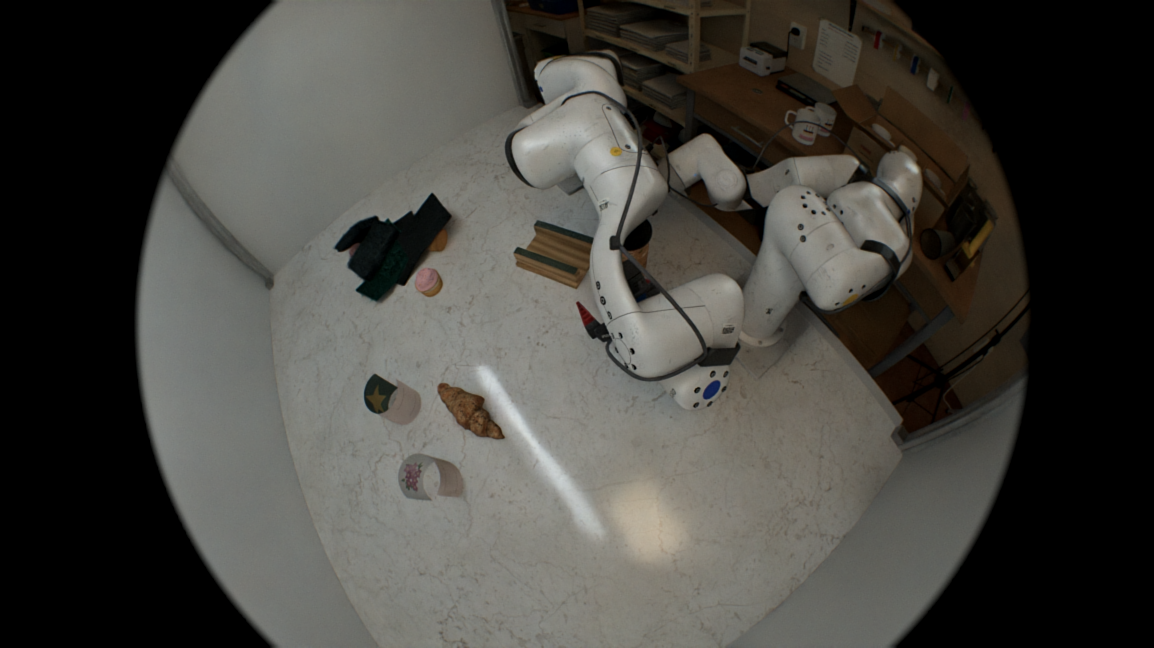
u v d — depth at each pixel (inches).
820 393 22.96
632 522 21.11
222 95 15.51
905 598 6.79
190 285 18.54
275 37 16.04
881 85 32.23
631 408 24.61
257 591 10.26
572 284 29.05
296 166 30.26
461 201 36.18
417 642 17.40
